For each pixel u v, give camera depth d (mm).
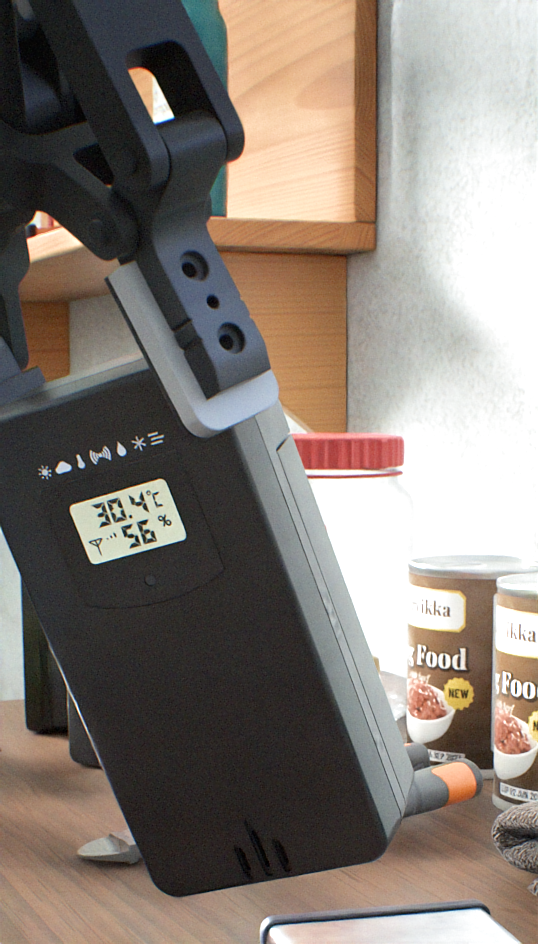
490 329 1066
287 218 1295
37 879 699
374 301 1212
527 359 1028
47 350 1933
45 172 316
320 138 1228
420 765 813
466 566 900
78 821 792
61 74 328
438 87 1096
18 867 716
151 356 323
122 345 1763
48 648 969
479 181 1060
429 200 1123
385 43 1159
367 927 553
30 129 328
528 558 914
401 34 1136
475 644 865
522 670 792
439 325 1127
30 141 318
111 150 301
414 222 1145
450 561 926
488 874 711
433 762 886
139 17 298
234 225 1148
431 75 1103
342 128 1192
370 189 1187
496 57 1025
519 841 698
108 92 294
